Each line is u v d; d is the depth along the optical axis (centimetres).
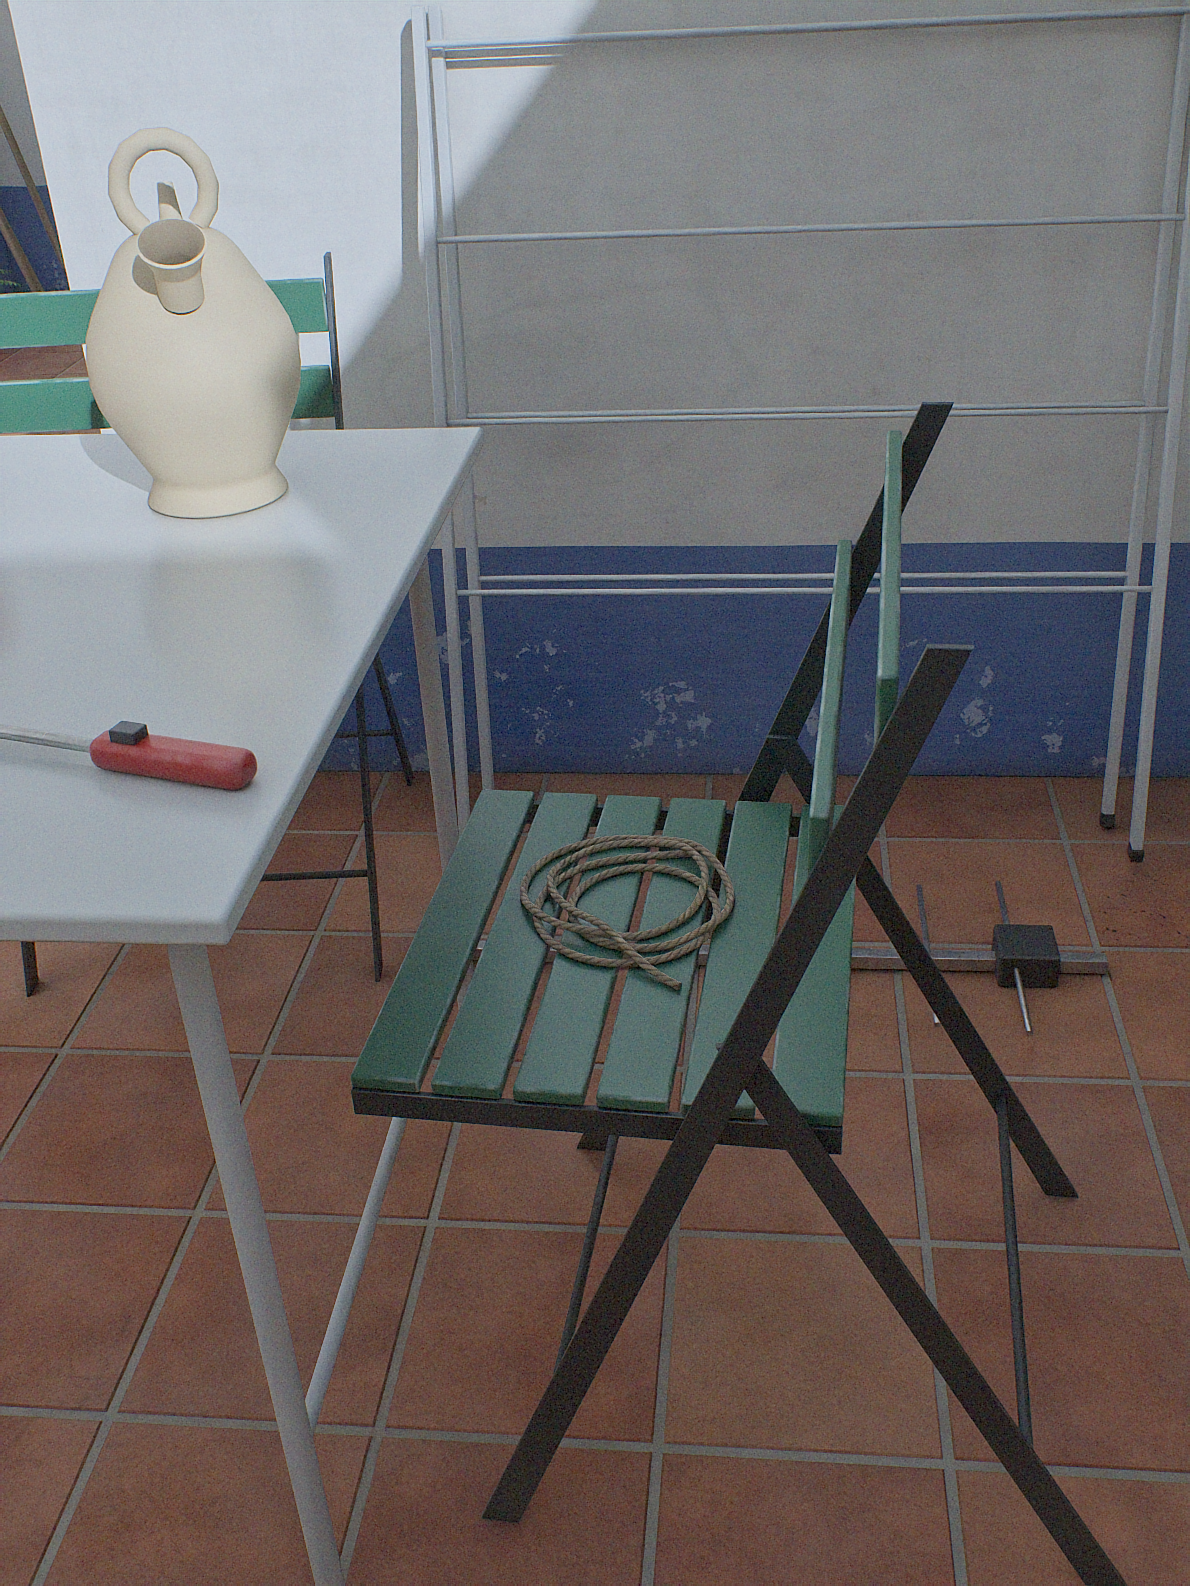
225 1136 94.7
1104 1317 142.4
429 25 181.9
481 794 140.4
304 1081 176.1
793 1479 129.7
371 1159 164.8
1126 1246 149.6
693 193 190.2
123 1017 187.9
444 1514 128.5
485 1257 152.3
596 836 133.3
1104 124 181.7
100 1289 151.2
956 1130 164.2
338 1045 181.3
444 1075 107.6
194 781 88.9
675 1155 103.6
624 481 209.8
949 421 201.2
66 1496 131.7
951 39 178.8
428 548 123.0
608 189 190.9
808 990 113.7
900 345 196.9
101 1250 155.6
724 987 114.5
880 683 84.2
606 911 123.6
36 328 179.5
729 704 225.4
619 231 185.1
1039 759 224.8
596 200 191.7
